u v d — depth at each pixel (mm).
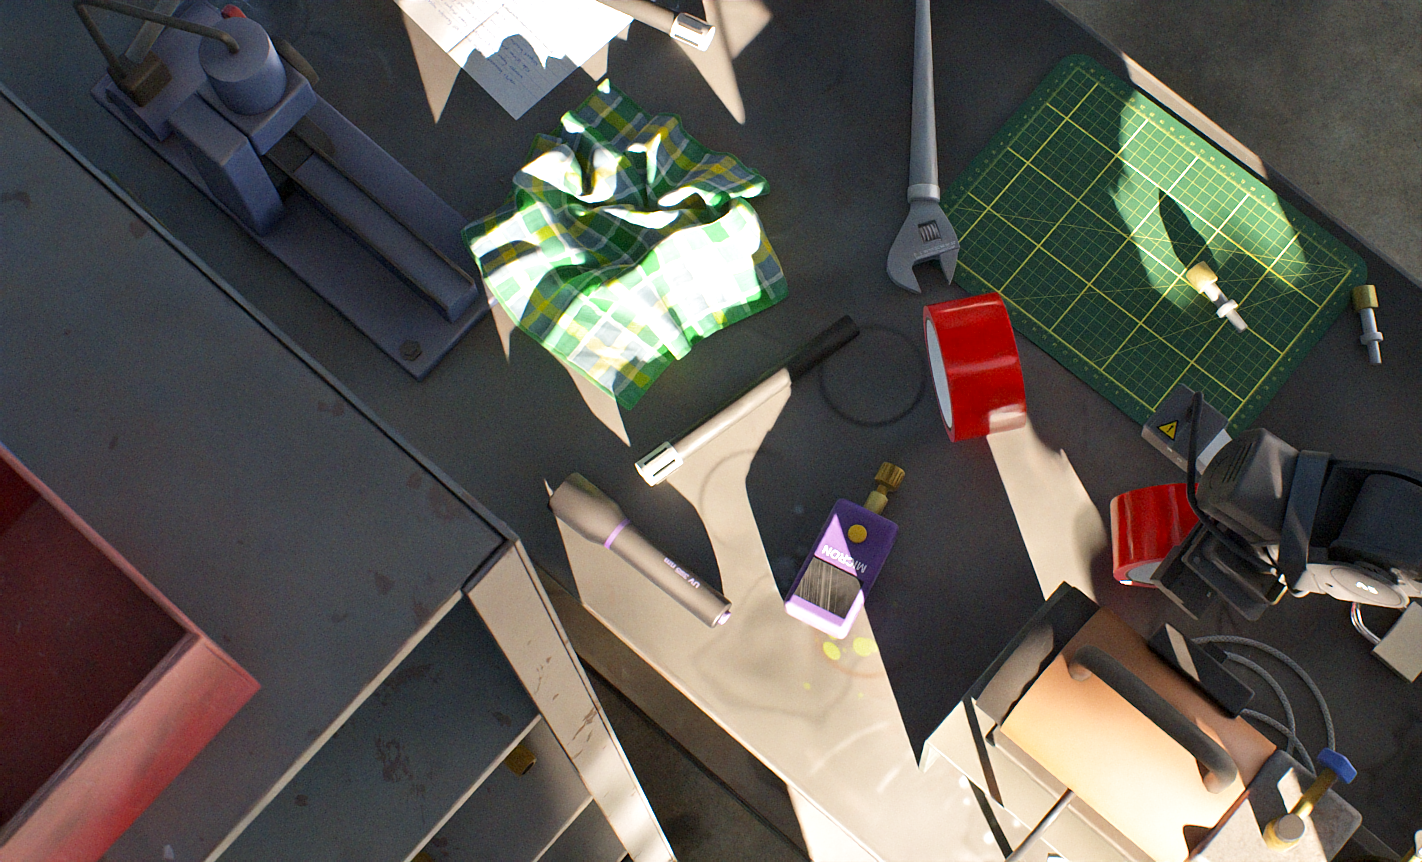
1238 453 1628
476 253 1924
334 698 1099
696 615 1849
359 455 1134
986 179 1972
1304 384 1924
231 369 1146
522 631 1243
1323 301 1942
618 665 2540
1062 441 1908
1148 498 1796
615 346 1928
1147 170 1976
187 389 1143
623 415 1912
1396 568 1556
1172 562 1741
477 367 1924
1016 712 1603
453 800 1413
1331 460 1626
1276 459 1615
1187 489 1658
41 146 1181
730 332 1934
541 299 1939
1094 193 1969
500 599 1166
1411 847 1654
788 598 1841
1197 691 1606
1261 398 1917
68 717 1091
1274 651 1853
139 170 1973
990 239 1956
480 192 1969
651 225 1931
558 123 1988
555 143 1970
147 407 1140
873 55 2008
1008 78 2003
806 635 1860
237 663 1074
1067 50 2011
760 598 1868
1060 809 1614
